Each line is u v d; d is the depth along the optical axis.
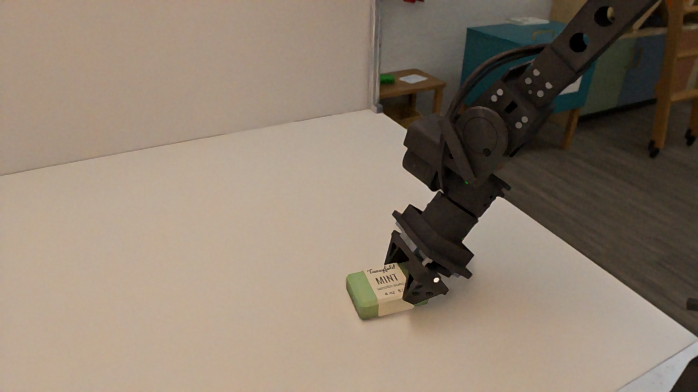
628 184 2.369
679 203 2.210
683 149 2.742
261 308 0.533
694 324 1.537
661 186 2.353
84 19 0.747
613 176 2.443
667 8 2.908
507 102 0.410
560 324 0.511
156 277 0.577
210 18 0.835
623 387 0.429
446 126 0.441
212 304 0.537
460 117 0.440
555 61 0.376
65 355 0.470
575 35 0.387
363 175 0.806
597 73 2.845
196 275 0.581
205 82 0.888
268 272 0.587
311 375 0.454
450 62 2.717
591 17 0.346
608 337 0.494
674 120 3.147
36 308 0.527
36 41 0.732
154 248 0.627
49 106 0.787
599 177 2.432
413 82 2.383
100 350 0.477
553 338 0.494
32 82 0.758
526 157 2.631
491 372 0.457
